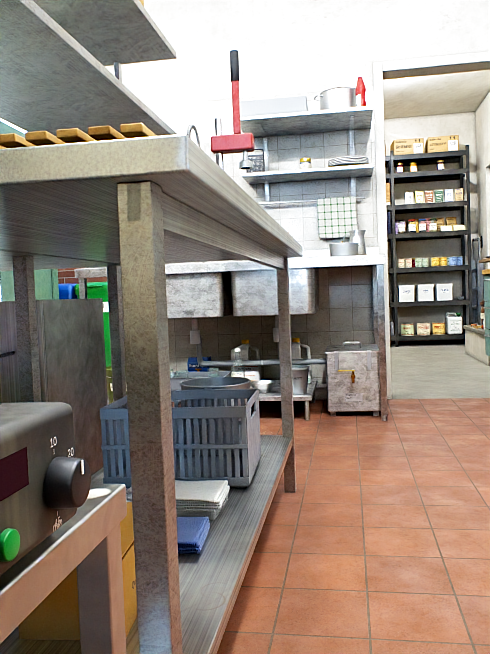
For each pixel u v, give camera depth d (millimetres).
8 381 1790
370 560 1613
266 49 3982
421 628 1282
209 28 4034
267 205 4027
